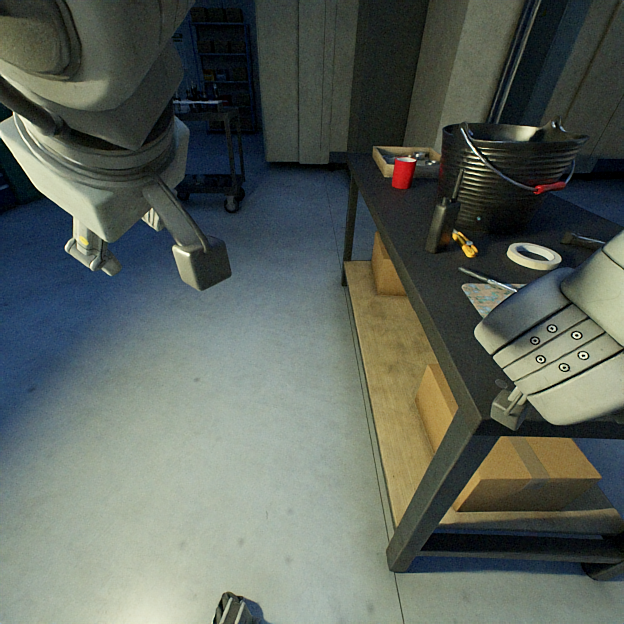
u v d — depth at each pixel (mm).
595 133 3827
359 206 3344
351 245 1907
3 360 1552
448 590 869
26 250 2506
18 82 95
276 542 952
